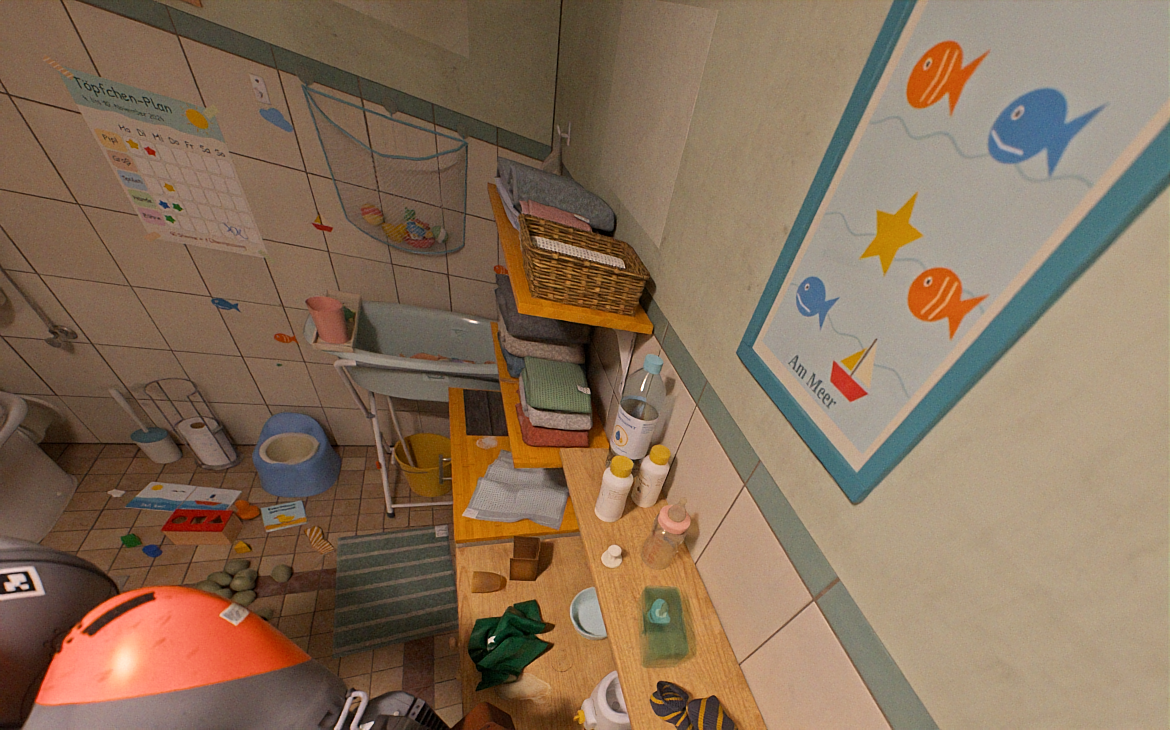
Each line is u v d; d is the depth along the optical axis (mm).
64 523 1516
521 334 1098
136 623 313
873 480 394
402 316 1690
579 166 1239
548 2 1268
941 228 331
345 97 1268
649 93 787
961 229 318
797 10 453
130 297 1436
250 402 1831
